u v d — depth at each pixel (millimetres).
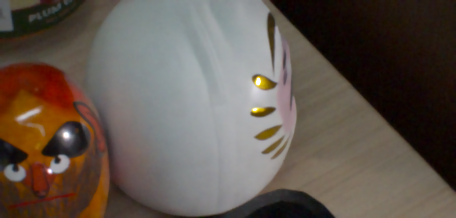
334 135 652
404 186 634
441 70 646
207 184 573
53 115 521
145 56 550
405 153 646
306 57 683
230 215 600
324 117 659
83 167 536
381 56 689
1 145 519
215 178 571
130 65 552
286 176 636
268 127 567
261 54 557
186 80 546
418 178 637
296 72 676
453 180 684
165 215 621
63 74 537
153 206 596
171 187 575
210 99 547
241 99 552
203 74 547
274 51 563
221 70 547
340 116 659
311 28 740
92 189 549
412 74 671
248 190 590
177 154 558
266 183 602
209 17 557
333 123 657
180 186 574
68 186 535
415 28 649
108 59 561
